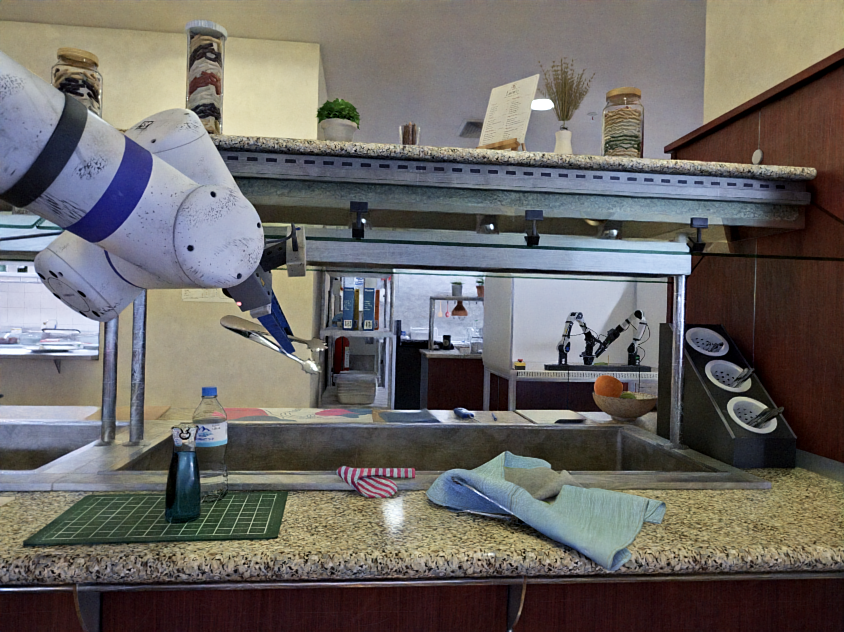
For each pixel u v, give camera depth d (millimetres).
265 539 928
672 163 1427
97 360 3351
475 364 5639
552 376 4589
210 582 977
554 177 1428
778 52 1743
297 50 3458
